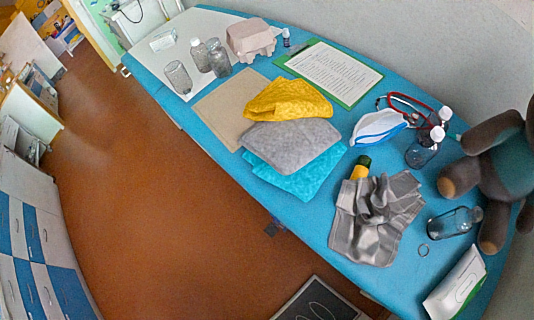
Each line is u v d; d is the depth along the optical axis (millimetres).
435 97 580
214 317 935
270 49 653
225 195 1222
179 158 1368
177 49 801
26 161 1087
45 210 1039
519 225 249
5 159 733
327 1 601
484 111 441
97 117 1746
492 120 288
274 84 601
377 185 457
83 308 788
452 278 309
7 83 1333
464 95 476
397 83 582
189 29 875
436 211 412
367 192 447
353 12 571
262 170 472
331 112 515
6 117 912
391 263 379
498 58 296
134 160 1419
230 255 1076
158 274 1056
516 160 247
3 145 725
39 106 1381
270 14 842
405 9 431
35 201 961
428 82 563
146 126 1545
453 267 340
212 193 1236
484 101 421
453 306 273
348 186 436
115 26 1072
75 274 952
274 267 1027
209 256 1083
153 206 1244
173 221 1188
